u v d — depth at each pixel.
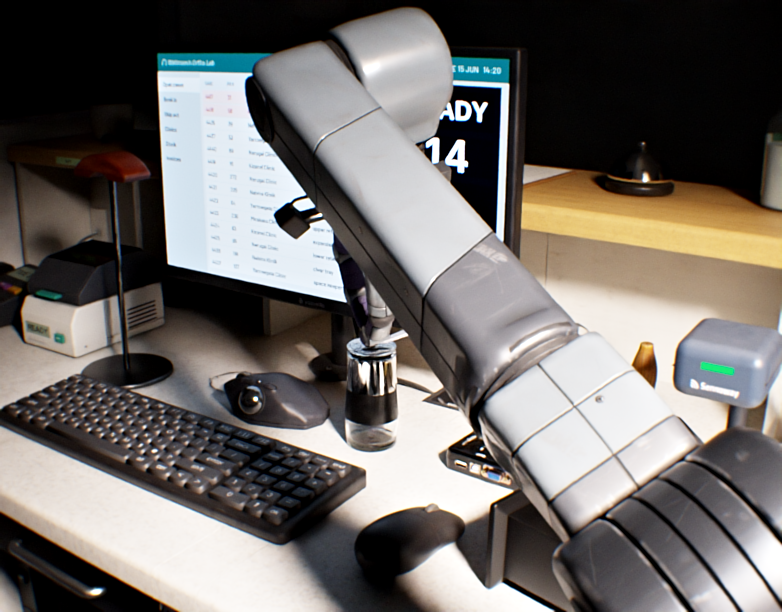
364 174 0.509
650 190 1.037
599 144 2.514
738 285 1.037
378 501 0.836
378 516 0.809
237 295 1.475
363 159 0.518
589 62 2.468
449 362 0.455
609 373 0.394
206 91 1.094
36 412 0.968
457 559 0.742
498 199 0.902
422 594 0.694
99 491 0.843
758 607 0.290
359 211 0.500
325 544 0.763
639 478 0.366
